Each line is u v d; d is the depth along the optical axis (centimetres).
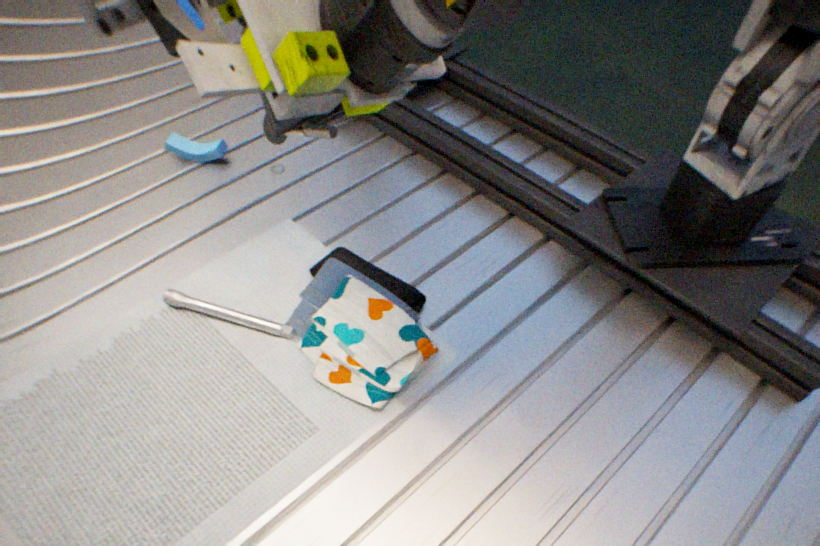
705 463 49.4
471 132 72.9
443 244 61.1
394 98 31.1
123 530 42.5
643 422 50.0
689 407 51.1
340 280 54.7
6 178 63.3
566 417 49.9
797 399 51.7
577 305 57.2
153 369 50.6
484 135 72.7
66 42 77.6
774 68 41.4
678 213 54.4
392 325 51.1
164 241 59.6
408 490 46.7
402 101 69.1
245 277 57.2
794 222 59.0
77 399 48.6
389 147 70.3
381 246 60.5
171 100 74.1
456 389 51.0
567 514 46.2
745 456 48.6
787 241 55.8
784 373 51.7
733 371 53.6
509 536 43.7
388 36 25.2
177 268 57.5
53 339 52.0
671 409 50.9
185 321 53.8
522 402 50.5
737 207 50.2
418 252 60.3
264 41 24.9
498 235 62.3
